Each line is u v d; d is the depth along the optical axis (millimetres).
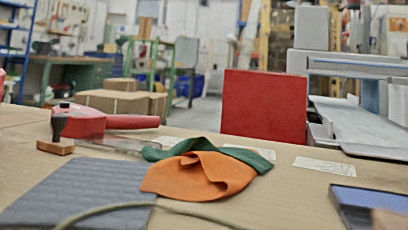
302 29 1480
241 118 1038
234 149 597
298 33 1480
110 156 550
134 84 4746
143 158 555
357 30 1886
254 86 1047
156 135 723
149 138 692
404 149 729
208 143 568
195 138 554
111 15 10855
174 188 433
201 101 8228
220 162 499
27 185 405
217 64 9171
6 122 708
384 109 1345
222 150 600
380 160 666
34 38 5630
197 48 7292
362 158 671
